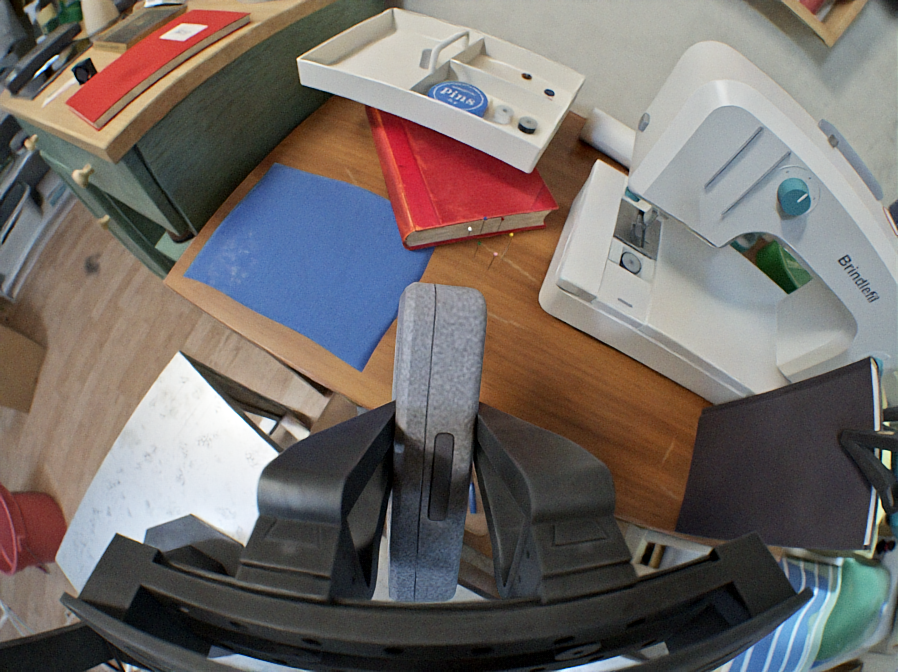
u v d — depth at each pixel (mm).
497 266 376
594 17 360
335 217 369
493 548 97
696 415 352
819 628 376
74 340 897
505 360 342
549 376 343
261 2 287
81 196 536
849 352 207
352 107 438
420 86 314
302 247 352
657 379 359
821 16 154
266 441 405
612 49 394
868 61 146
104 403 859
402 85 340
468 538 929
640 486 316
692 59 167
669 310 302
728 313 316
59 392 818
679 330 296
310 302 333
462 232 369
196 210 353
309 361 314
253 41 275
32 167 841
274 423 835
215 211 387
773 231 182
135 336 960
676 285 314
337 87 318
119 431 843
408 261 362
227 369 988
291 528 62
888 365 177
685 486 321
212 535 339
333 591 53
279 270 339
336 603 52
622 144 432
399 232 354
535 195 372
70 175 383
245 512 367
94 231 1055
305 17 321
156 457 364
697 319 305
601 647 56
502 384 333
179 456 372
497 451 92
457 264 370
